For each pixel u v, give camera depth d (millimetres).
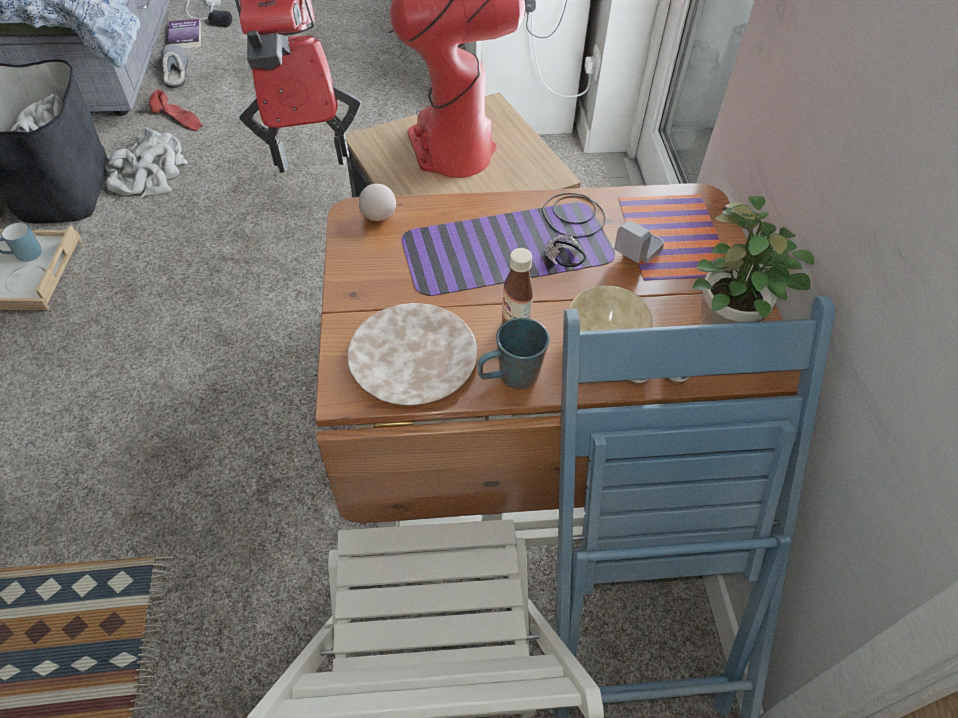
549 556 1771
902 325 979
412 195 1450
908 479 986
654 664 1623
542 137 2799
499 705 851
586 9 2437
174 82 2922
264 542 1776
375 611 1231
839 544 1166
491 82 2619
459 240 1370
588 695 833
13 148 2197
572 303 1201
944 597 908
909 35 933
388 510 1333
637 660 1628
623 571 1278
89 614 1657
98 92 2688
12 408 1995
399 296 1282
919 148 927
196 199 2535
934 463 933
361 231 1382
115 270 2320
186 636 1637
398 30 1349
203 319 2204
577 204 1441
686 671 1616
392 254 1346
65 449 1921
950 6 860
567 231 1392
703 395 1167
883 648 1041
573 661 967
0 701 1542
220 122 2810
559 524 1218
